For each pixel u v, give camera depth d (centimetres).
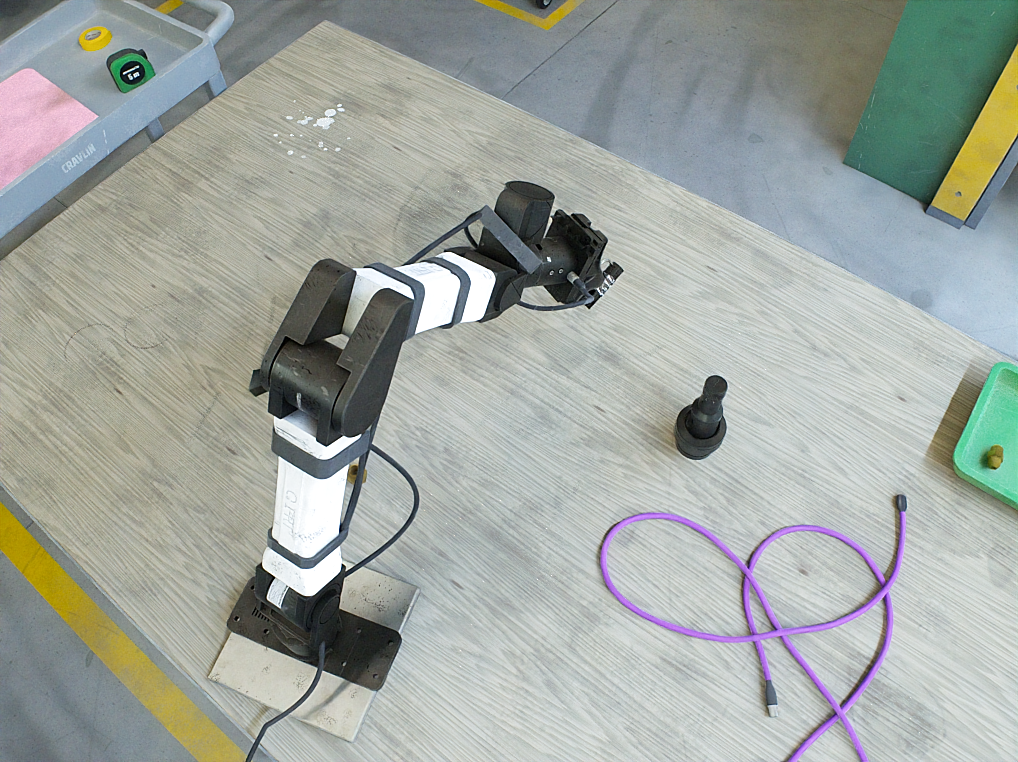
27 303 118.0
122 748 157.6
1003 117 192.0
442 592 92.8
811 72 263.5
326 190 128.0
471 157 130.9
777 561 93.4
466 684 87.2
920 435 101.5
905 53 201.5
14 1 307.9
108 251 122.9
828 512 96.4
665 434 102.9
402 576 94.0
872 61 266.5
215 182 130.1
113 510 99.4
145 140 255.8
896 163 227.3
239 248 122.1
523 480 100.1
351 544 96.3
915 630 88.3
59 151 130.4
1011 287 213.2
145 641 169.5
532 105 257.3
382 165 130.6
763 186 235.3
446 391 107.3
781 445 101.5
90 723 160.3
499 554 95.1
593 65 267.5
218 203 127.4
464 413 105.4
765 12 282.4
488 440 103.2
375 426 79.1
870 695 84.8
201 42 147.2
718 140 246.3
